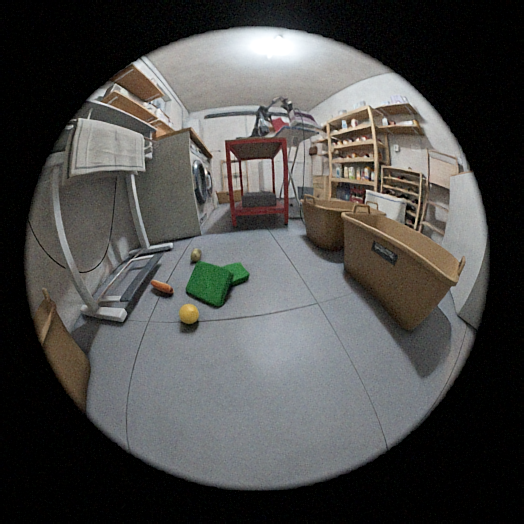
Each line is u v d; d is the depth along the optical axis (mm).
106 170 210
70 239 295
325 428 119
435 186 498
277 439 117
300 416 162
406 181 797
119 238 789
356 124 1107
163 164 787
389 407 90
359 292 466
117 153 233
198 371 268
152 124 815
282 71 798
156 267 718
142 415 108
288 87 1282
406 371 149
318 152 2609
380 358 228
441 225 562
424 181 636
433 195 574
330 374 240
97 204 505
